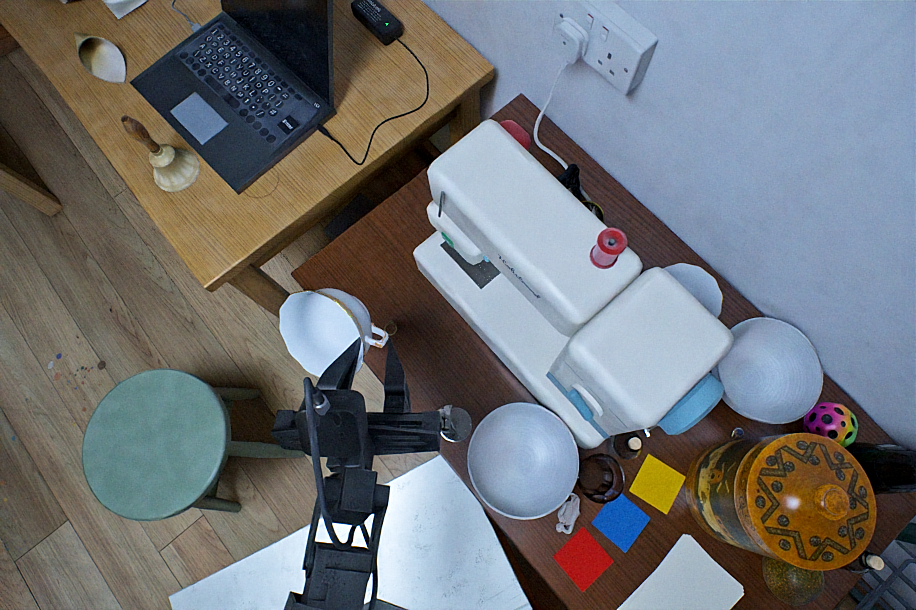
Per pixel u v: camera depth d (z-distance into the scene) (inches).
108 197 70.64
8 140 73.61
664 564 30.16
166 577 57.27
